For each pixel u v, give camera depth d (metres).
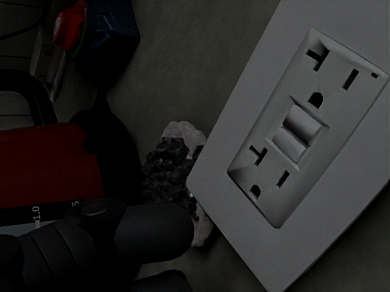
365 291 0.123
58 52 0.367
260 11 0.151
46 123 0.271
